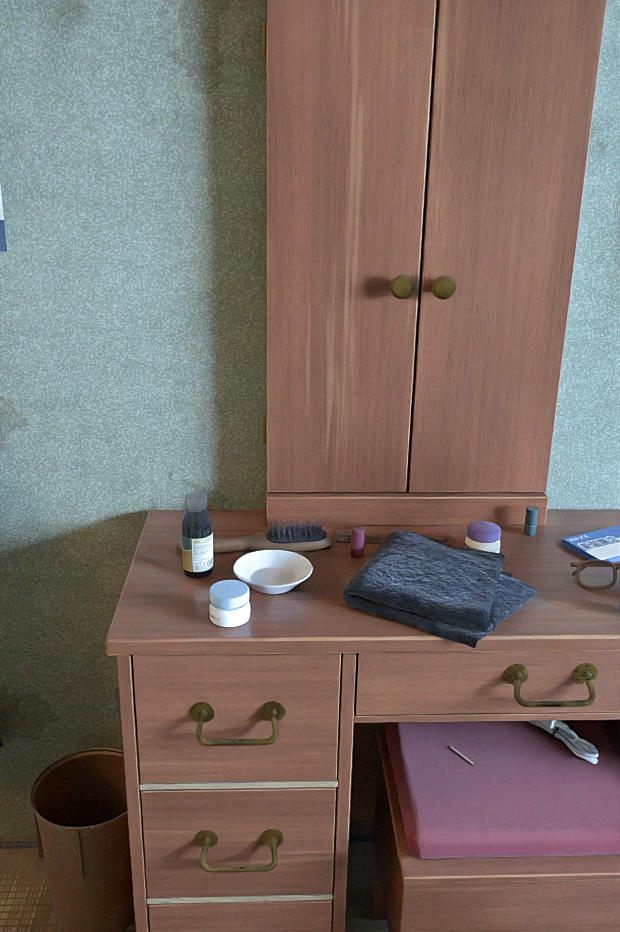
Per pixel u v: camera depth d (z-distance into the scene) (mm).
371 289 1238
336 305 1244
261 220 1266
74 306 1299
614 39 1200
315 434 1312
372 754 1588
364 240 1213
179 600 1123
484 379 1293
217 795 1133
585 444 1413
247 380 1351
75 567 1453
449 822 1137
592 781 1216
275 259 1217
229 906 1202
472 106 1157
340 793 1141
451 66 1138
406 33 1122
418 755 1262
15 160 1223
